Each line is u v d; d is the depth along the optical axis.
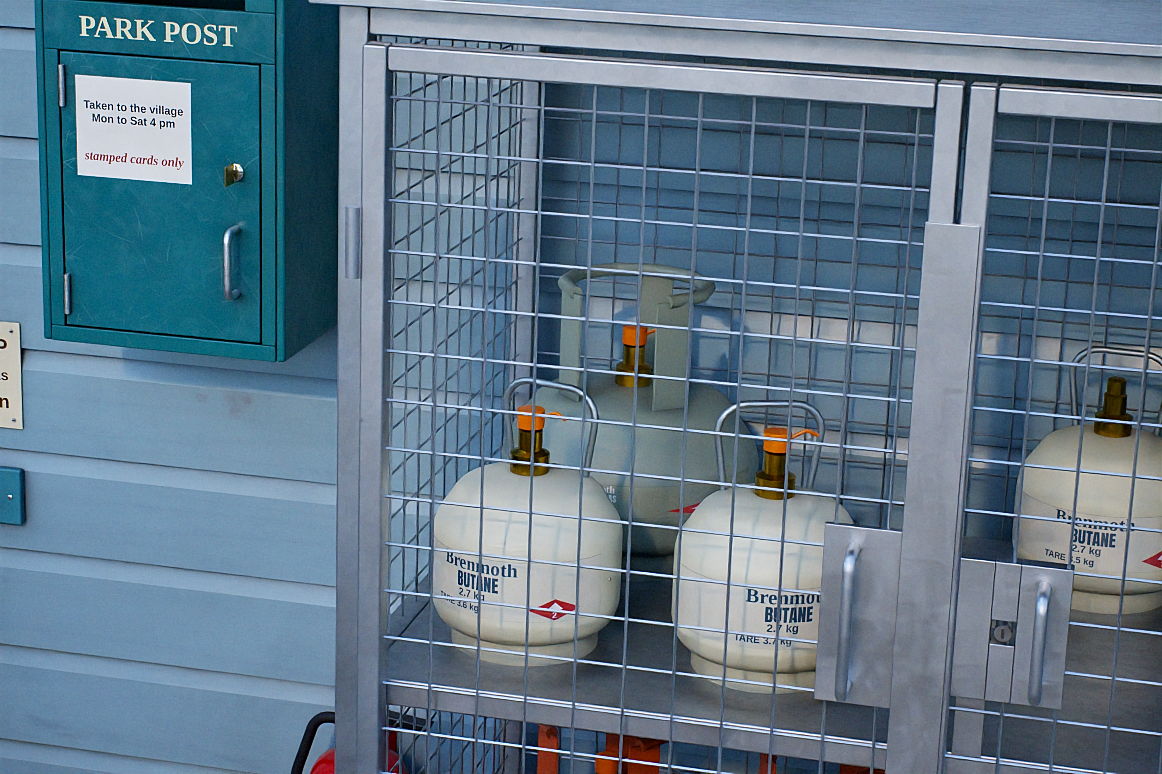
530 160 2.308
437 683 2.502
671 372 2.785
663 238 3.064
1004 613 2.305
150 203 2.981
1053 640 2.300
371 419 2.404
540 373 3.150
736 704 2.480
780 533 2.465
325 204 3.083
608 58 2.265
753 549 2.463
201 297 2.997
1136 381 2.966
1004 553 2.947
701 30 2.254
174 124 2.946
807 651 2.479
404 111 3.103
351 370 2.427
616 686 2.514
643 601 2.752
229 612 3.351
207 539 3.330
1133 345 2.965
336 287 3.156
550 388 2.870
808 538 2.468
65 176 2.999
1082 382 2.982
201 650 3.377
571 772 2.462
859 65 2.227
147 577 3.372
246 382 3.260
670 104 3.017
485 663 2.562
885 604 2.329
